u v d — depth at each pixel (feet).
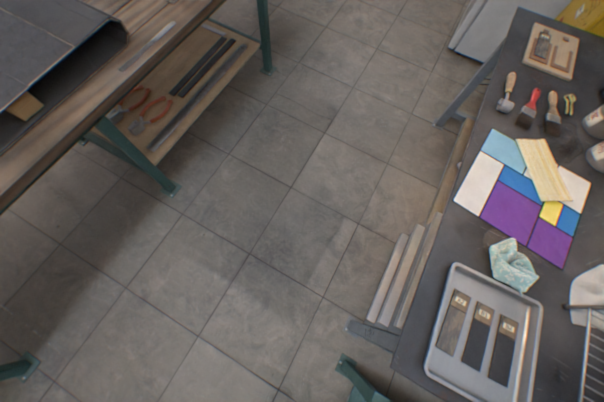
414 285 2.774
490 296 2.480
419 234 3.528
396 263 3.893
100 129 3.442
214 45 6.009
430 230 3.021
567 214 2.834
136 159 4.198
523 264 2.445
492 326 2.384
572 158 3.116
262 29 5.770
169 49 3.609
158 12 3.724
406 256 3.411
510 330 2.363
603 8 3.900
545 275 2.589
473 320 2.380
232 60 5.865
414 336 2.337
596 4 4.134
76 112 3.046
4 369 3.891
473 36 6.780
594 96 3.498
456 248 2.650
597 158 3.005
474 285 2.510
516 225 2.761
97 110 3.116
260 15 5.493
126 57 3.388
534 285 2.548
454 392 2.194
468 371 2.244
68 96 3.110
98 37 3.445
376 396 2.845
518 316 2.425
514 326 2.377
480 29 6.583
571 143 3.196
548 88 3.515
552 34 3.863
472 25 6.597
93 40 3.422
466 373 2.238
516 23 3.979
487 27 6.478
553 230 2.758
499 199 2.864
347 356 4.529
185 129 5.195
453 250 2.641
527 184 2.948
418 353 2.289
